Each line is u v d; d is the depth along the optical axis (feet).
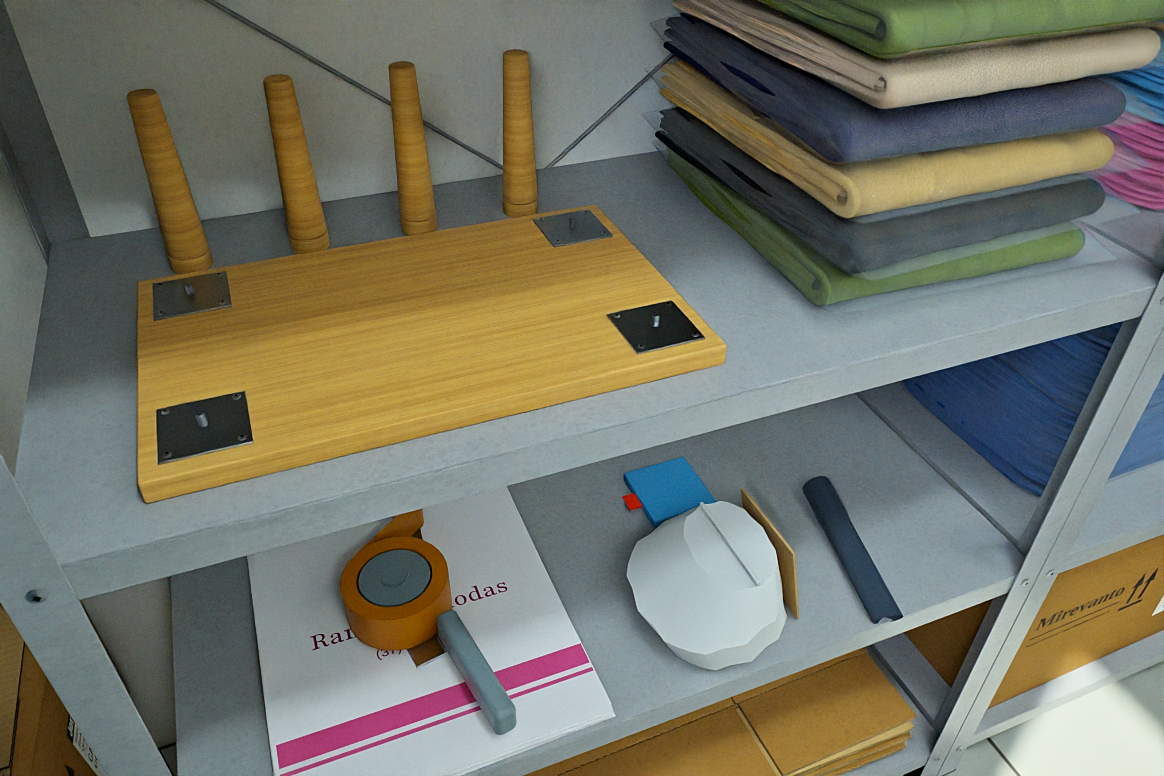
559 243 2.461
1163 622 4.438
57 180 2.473
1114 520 3.429
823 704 3.859
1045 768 4.222
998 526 3.413
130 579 1.677
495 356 2.033
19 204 2.477
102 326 2.215
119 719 1.868
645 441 2.011
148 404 1.875
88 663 1.745
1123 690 4.569
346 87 2.634
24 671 2.782
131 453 1.838
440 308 2.194
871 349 2.179
